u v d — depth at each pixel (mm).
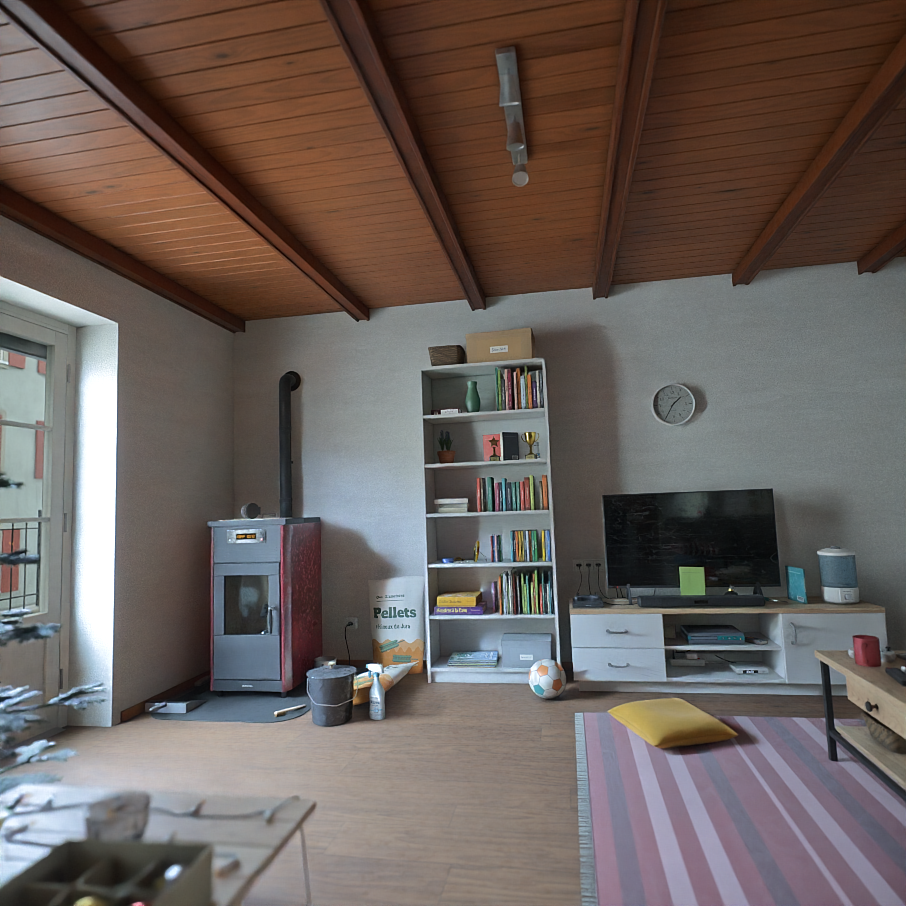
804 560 3588
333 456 4181
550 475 3591
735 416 3727
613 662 3286
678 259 3546
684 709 2723
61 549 3126
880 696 1916
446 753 2573
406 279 3703
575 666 3320
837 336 3661
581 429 3890
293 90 2008
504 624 3842
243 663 3421
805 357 3683
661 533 3536
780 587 3600
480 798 2167
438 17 1730
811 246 3428
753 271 3581
